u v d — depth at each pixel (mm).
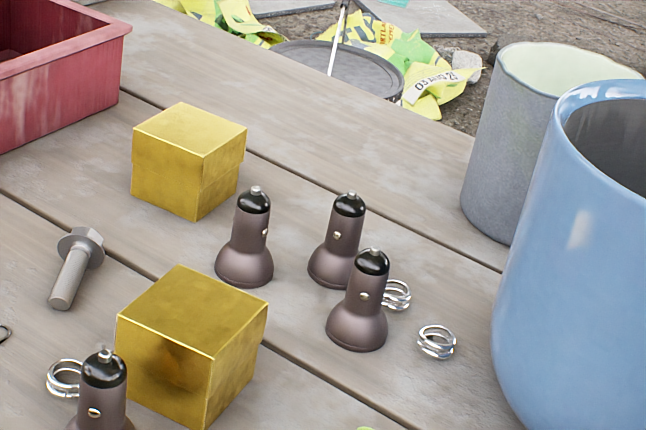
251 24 3220
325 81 836
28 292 531
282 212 645
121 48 707
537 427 467
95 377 411
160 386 461
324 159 717
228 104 767
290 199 661
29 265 552
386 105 816
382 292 527
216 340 447
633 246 396
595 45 3883
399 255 625
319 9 3691
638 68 3741
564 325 433
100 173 648
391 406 503
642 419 425
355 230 569
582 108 482
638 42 4004
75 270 531
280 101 788
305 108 785
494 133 633
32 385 473
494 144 635
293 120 763
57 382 463
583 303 421
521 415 477
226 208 638
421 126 792
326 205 662
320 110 786
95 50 682
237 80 808
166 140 598
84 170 648
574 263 421
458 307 587
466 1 4080
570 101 469
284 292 571
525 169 622
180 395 458
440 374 531
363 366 526
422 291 595
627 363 416
